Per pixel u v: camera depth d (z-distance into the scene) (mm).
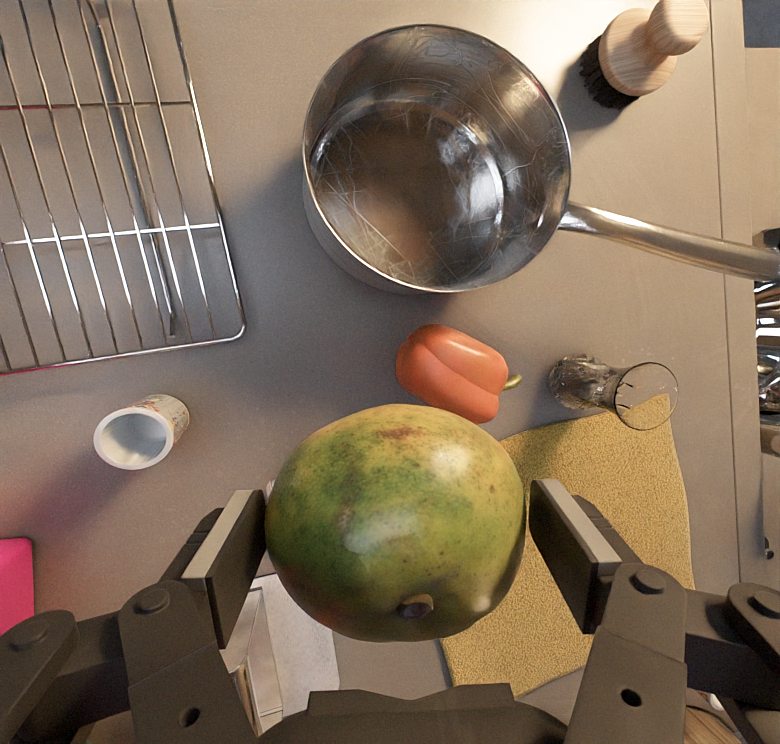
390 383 363
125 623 75
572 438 410
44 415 301
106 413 310
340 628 108
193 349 321
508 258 317
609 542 100
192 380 323
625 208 403
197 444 329
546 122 287
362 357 354
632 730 52
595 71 370
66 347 299
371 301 351
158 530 328
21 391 295
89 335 302
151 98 296
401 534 98
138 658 69
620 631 71
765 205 574
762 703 75
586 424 412
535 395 400
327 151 325
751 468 483
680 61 401
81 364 303
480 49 267
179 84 300
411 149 340
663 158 408
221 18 302
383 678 392
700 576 480
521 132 312
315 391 347
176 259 311
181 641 72
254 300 328
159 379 317
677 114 406
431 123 343
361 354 354
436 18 340
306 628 364
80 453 309
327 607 102
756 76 547
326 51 322
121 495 319
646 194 407
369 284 333
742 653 73
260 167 319
